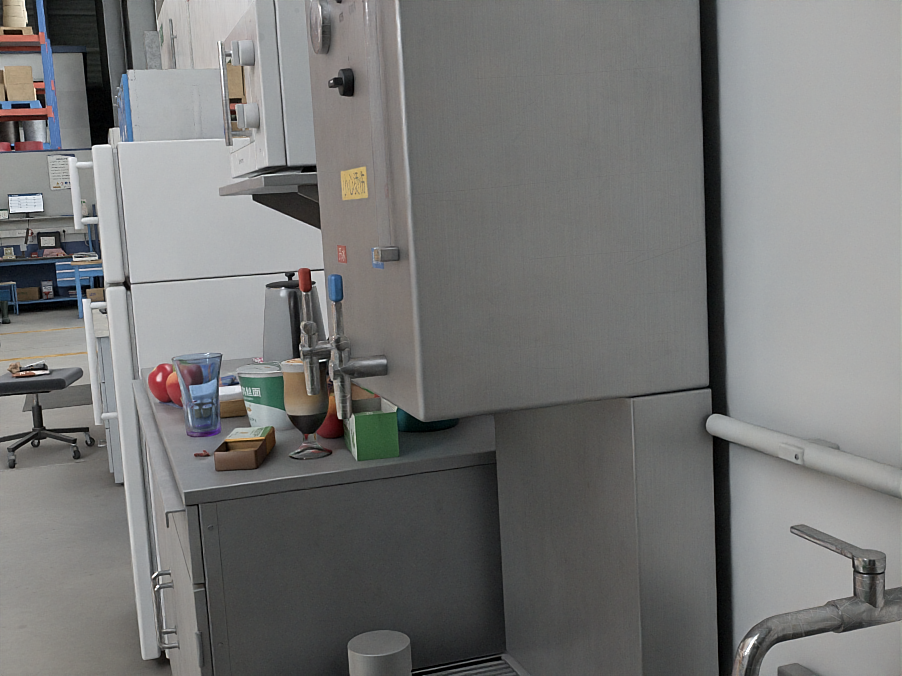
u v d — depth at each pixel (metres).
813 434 1.080
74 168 2.802
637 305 1.156
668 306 1.168
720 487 1.256
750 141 1.134
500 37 1.076
